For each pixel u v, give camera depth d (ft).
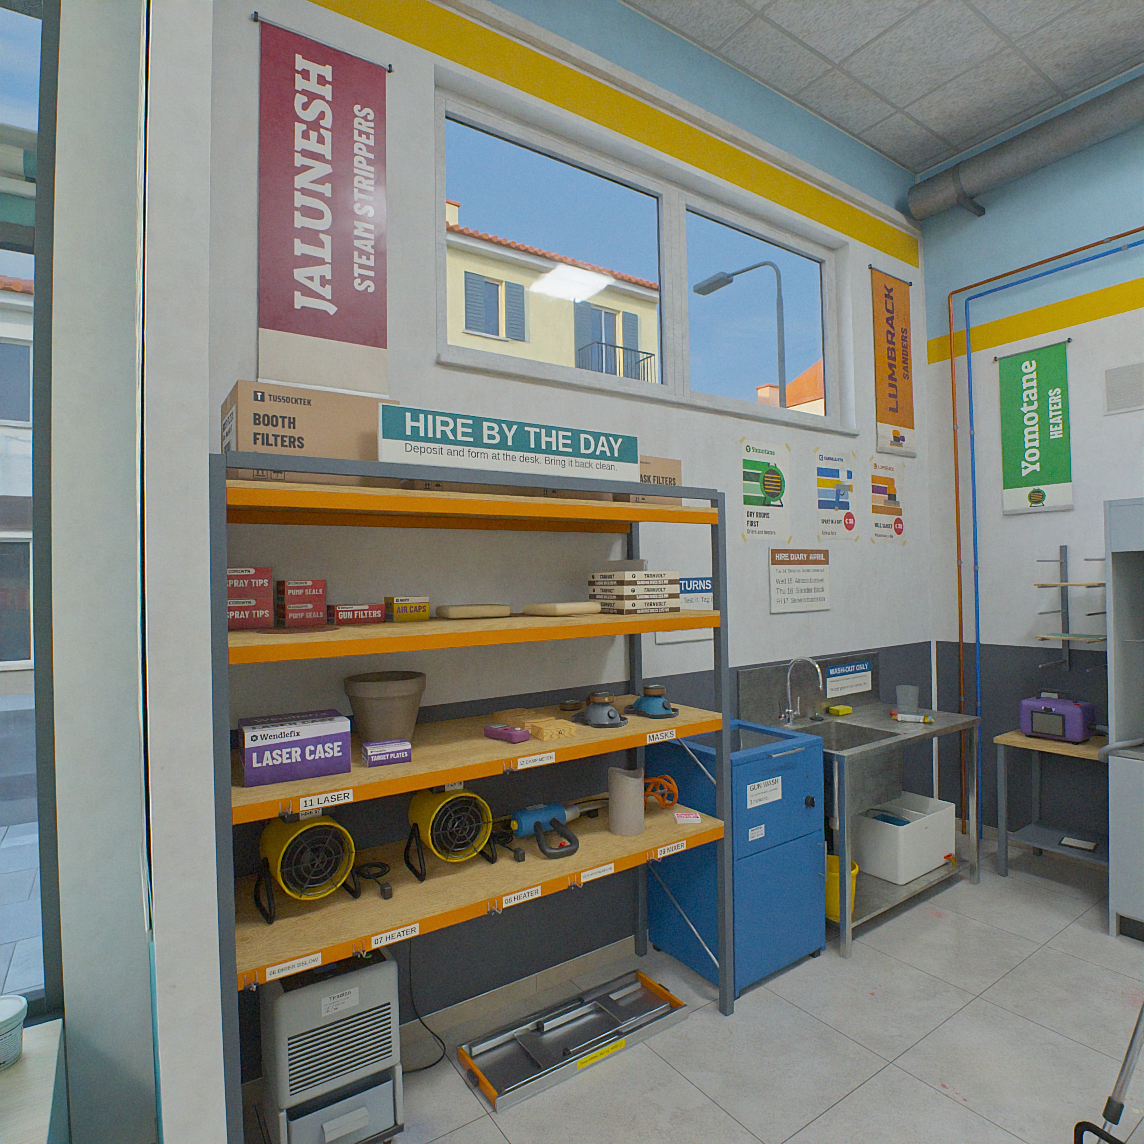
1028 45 10.748
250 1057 6.825
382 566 7.735
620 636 9.630
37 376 6.133
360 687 6.553
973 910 10.551
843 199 12.899
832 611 12.386
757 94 11.567
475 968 8.265
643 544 9.901
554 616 7.636
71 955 6.015
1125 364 11.414
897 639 13.572
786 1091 6.908
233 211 6.915
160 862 4.073
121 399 6.343
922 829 10.988
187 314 4.218
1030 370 12.657
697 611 8.109
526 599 8.784
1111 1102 5.165
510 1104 6.778
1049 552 12.462
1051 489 12.393
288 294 7.184
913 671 13.884
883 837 10.890
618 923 9.507
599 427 9.499
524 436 6.729
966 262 13.625
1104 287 11.650
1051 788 12.442
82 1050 6.032
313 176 7.347
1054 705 11.310
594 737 7.140
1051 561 11.883
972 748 11.473
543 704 8.894
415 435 6.095
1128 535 9.449
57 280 6.068
